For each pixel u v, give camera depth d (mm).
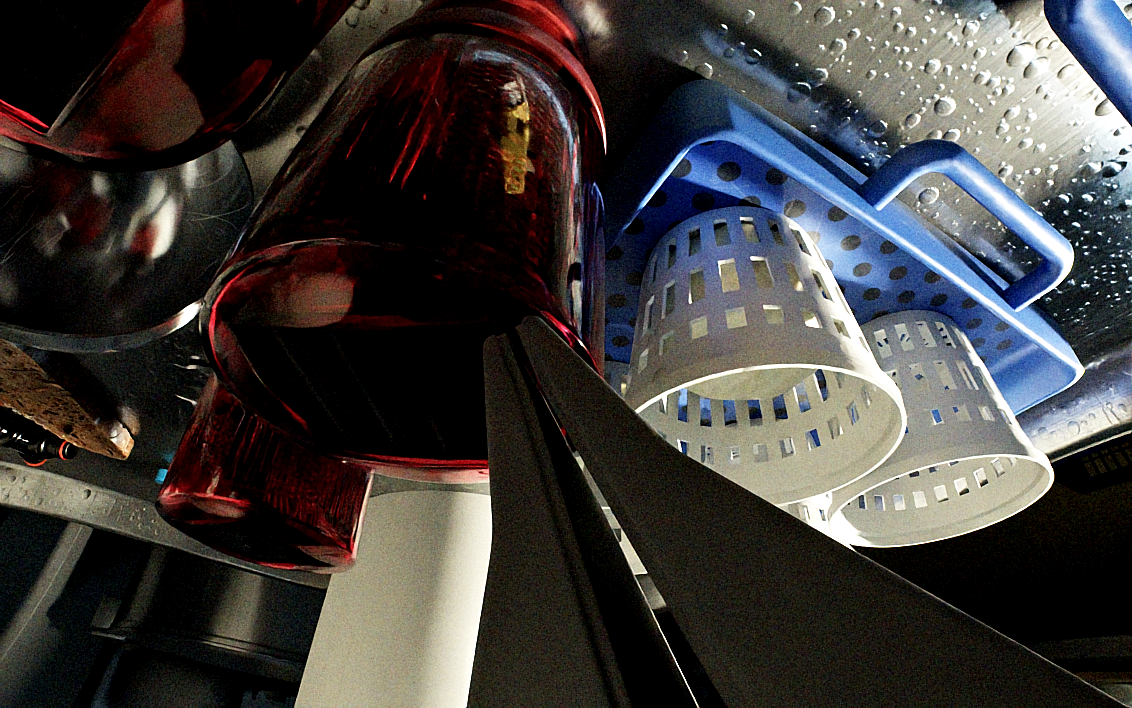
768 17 147
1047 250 171
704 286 171
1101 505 2499
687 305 170
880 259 209
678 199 195
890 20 143
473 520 406
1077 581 3666
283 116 180
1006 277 218
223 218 188
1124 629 5079
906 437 194
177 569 818
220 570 819
